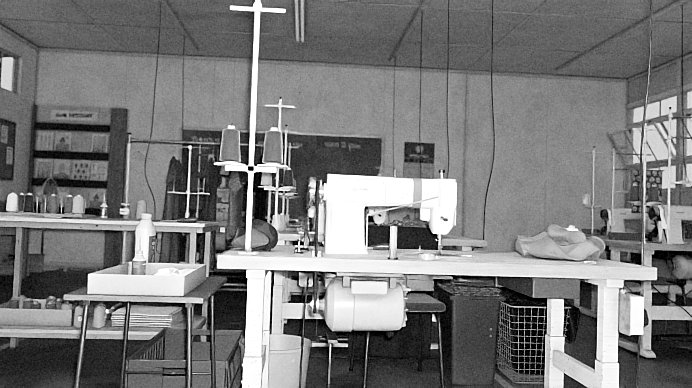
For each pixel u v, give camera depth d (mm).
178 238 5059
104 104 7825
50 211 3371
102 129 7752
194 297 1679
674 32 6284
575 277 1731
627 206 8276
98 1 5942
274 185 4446
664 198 7431
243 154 7921
